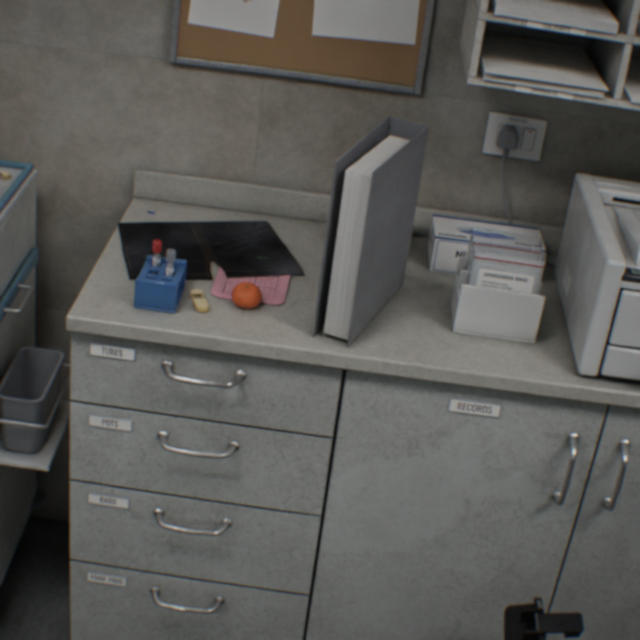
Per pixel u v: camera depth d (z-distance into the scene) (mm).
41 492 2734
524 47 2158
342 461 2087
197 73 2322
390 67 2276
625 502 2087
